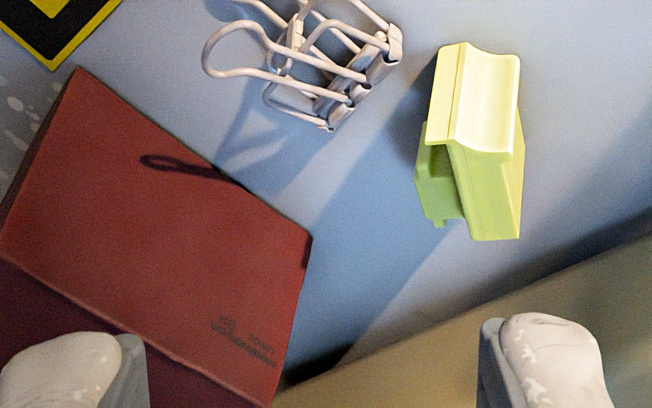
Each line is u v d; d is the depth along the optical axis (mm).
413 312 284
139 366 92
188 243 231
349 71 208
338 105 219
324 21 195
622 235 252
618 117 224
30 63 229
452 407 248
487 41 212
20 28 221
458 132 196
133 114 233
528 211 249
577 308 238
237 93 230
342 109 218
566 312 239
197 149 244
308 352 304
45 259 202
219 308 230
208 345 224
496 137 198
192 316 224
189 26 217
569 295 242
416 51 216
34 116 242
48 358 87
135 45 222
